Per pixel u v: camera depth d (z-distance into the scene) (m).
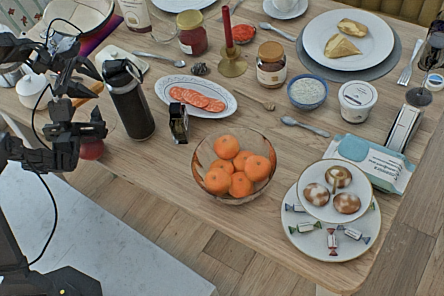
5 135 0.748
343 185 0.975
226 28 1.266
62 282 0.933
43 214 1.125
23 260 0.820
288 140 1.219
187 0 1.584
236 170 1.132
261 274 1.789
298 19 1.483
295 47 1.412
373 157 1.096
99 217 1.104
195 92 1.324
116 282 1.007
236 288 1.769
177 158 1.225
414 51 1.338
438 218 1.841
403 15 1.869
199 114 1.285
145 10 1.462
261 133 1.241
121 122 1.317
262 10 1.527
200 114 1.286
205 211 1.126
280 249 1.050
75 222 1.103
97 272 1.025
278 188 1.140
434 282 1.702
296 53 1.397
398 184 1.078
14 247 0.797
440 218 1.840
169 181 1.186
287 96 1.305
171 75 1.359
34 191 1.167
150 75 1.411
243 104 1.306
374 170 1.079
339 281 0.995
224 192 1.071
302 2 1.506
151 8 1.592
